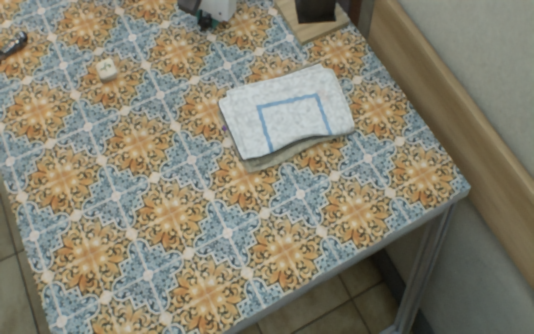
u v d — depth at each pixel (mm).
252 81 1527
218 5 1528
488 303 1657
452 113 1526
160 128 1446
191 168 1395
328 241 1317
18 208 1328
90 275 1258
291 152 1413
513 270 1525
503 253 1541
